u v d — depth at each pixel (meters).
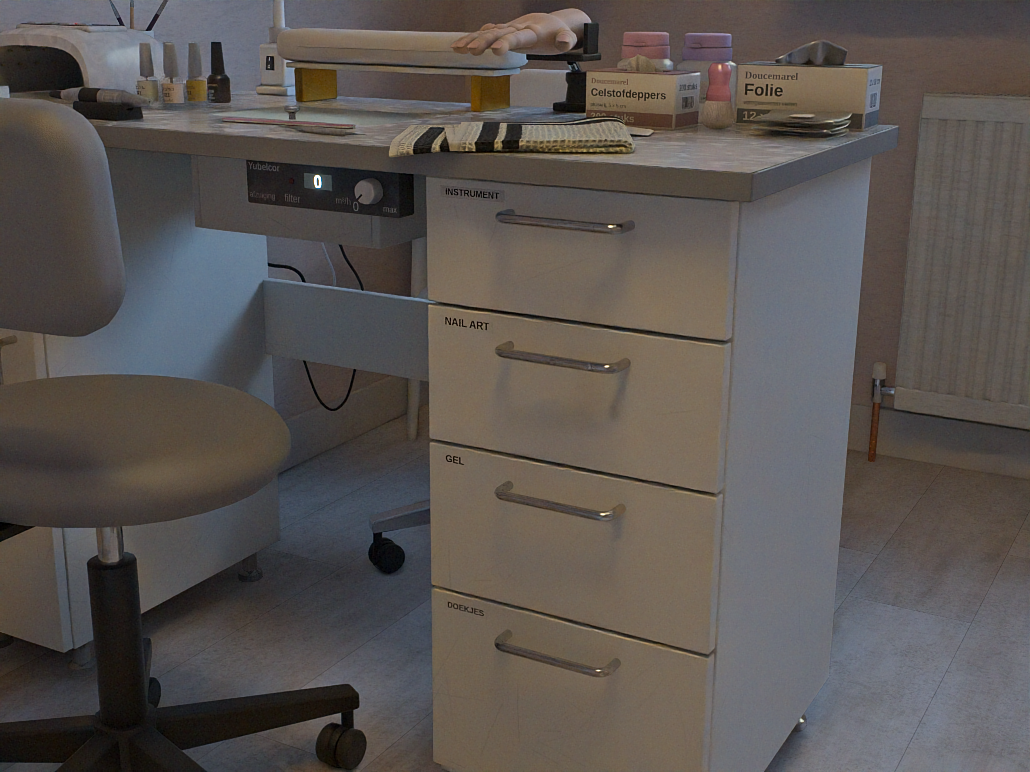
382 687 1.850
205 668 1.899
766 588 1.449
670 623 1.326
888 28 2.594
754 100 1.543
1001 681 1.883
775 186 1.203
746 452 1.318
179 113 1.649
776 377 1.369
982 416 2.590
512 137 1.310
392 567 2.206
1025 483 2.645
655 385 1.268
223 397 1.465
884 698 1.834
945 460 2.737
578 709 1.408
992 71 2.521
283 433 1.395
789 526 1.493
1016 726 1.768
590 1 2.881
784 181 1.224
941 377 2.611
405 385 3.027
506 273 1.318
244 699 1.588
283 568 2.228
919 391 2.639
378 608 2.086
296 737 1.726
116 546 1.439
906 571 2.237
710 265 1.210
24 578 1.812
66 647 1.813
